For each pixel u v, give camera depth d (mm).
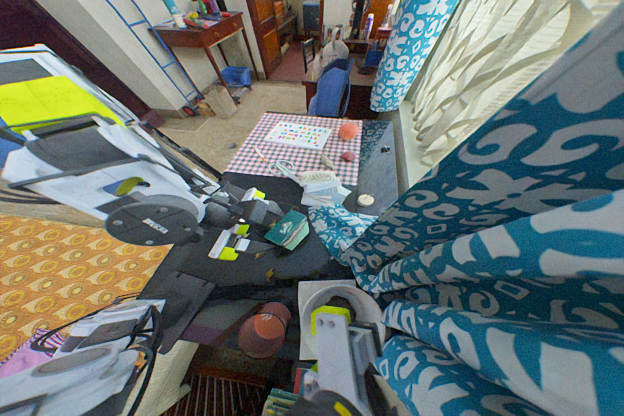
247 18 1962
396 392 185
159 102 1825
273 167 591
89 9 1147
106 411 113
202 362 793
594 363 70
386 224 266
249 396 691
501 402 124
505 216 181
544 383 81
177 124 1934
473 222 206
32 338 599
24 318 644
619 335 94
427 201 194
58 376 106
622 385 62
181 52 1811
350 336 124
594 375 68
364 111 1106
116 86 1488
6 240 812
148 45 1513
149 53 1410
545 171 121
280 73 2743
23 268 743
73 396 101
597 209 71
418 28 491
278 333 337
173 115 1976
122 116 234
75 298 682
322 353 116
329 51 985
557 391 77
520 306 184
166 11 1594
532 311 174
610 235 66
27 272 734
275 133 687
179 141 1766
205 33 1518
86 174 123
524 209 162
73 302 675
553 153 109
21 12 1008
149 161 132
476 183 150
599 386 66
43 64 152
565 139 101
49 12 1176
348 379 102
